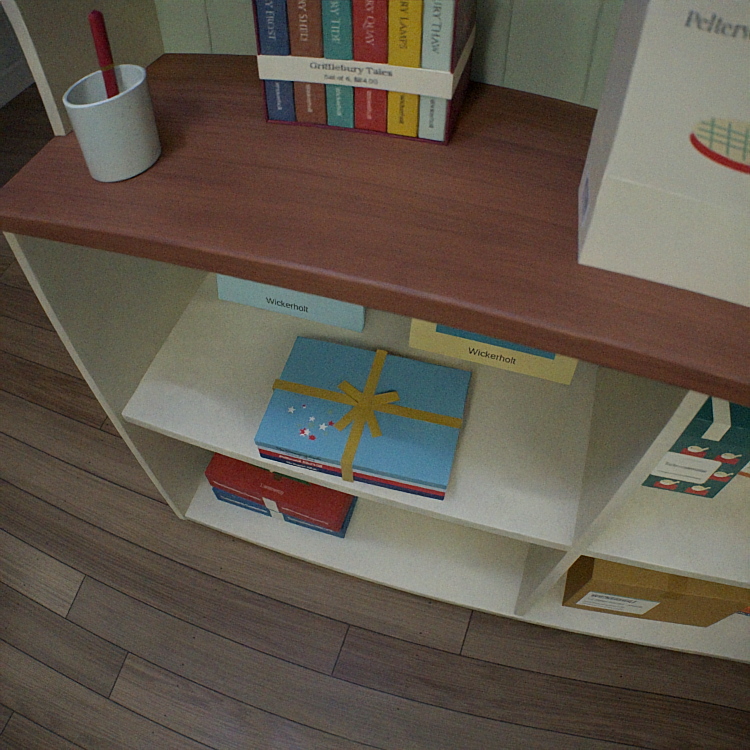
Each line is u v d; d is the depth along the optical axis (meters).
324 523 1.001
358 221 0.442
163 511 1.198
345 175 0.477
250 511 1.091
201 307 0.914
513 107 0.551
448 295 0.398
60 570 1.106
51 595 1.071
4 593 1.064
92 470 1.248
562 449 0.770
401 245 0.427
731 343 0.378
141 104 0.441
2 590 1.067
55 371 1.408
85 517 1.181
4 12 2.191
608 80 0.368
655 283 0.409
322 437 0.725
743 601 0.801
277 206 0.453
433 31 0.417
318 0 0.416
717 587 0.819
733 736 0.904
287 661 1.025
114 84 0.454
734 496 0.720
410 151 0.498
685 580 0.830
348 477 0.735
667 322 0.387
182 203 0.459
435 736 0.941
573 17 0.488
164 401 0.812
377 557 1.042
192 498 1.102
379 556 1.043
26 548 1.128
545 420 0.796
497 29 0.526
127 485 1.230
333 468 0.733
